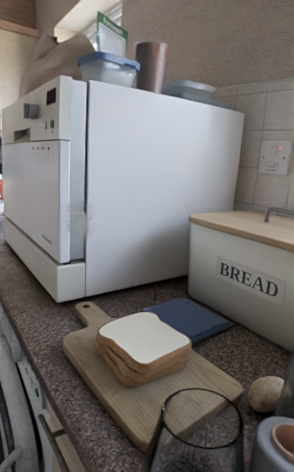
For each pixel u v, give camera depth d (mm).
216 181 788
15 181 846
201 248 656
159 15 1101
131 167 636
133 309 633
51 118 563
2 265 831
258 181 825
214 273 633
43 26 2195
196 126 708
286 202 764
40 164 641
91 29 1955
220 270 618
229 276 600
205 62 945
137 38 1229
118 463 298
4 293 669
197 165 738
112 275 673
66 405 374
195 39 968
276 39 739
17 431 690
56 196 575
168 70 1093
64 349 471
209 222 623
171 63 1076
